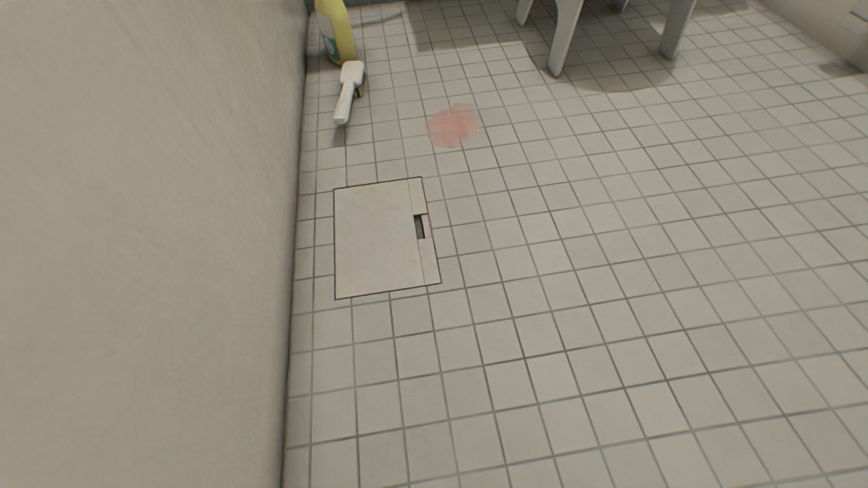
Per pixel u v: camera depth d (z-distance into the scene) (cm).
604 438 36.8
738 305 44.0
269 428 35.4
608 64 72.6
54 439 15.8
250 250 37.2
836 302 43.9
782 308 43.6
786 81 67.2
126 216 21.3
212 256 29.9
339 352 42.6
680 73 70.0
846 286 44.9
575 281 46.6
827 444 36.0
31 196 16.3
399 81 71.8
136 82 24.0
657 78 69.4
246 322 34.0
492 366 41.1
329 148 61.9
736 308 43.8
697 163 57.0
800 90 65.6
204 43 34.0
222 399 28.2
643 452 36.0
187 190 27.7
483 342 42.7
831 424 37.0
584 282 46.4
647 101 65.8
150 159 24.1
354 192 56.3
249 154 40.6
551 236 50.5
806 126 60.6
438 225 52.2
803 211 51.3
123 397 19.3
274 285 42.2
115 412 18.7
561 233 50.7
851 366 39.9
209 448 25.8
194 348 25.7
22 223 15.7
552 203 53.7
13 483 14.2
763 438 36.4
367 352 42.5
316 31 83.8
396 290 47.2
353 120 65.7
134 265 21.4
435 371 41.1
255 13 49.7
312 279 48.1
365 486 35.3
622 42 76.7
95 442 17.5
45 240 16.5
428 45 78.7
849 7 68.3
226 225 33.0
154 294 22.6
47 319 16.1
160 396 21.9
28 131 16.6
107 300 19.2
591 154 58.9
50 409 15.8
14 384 14.6
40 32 18.0
